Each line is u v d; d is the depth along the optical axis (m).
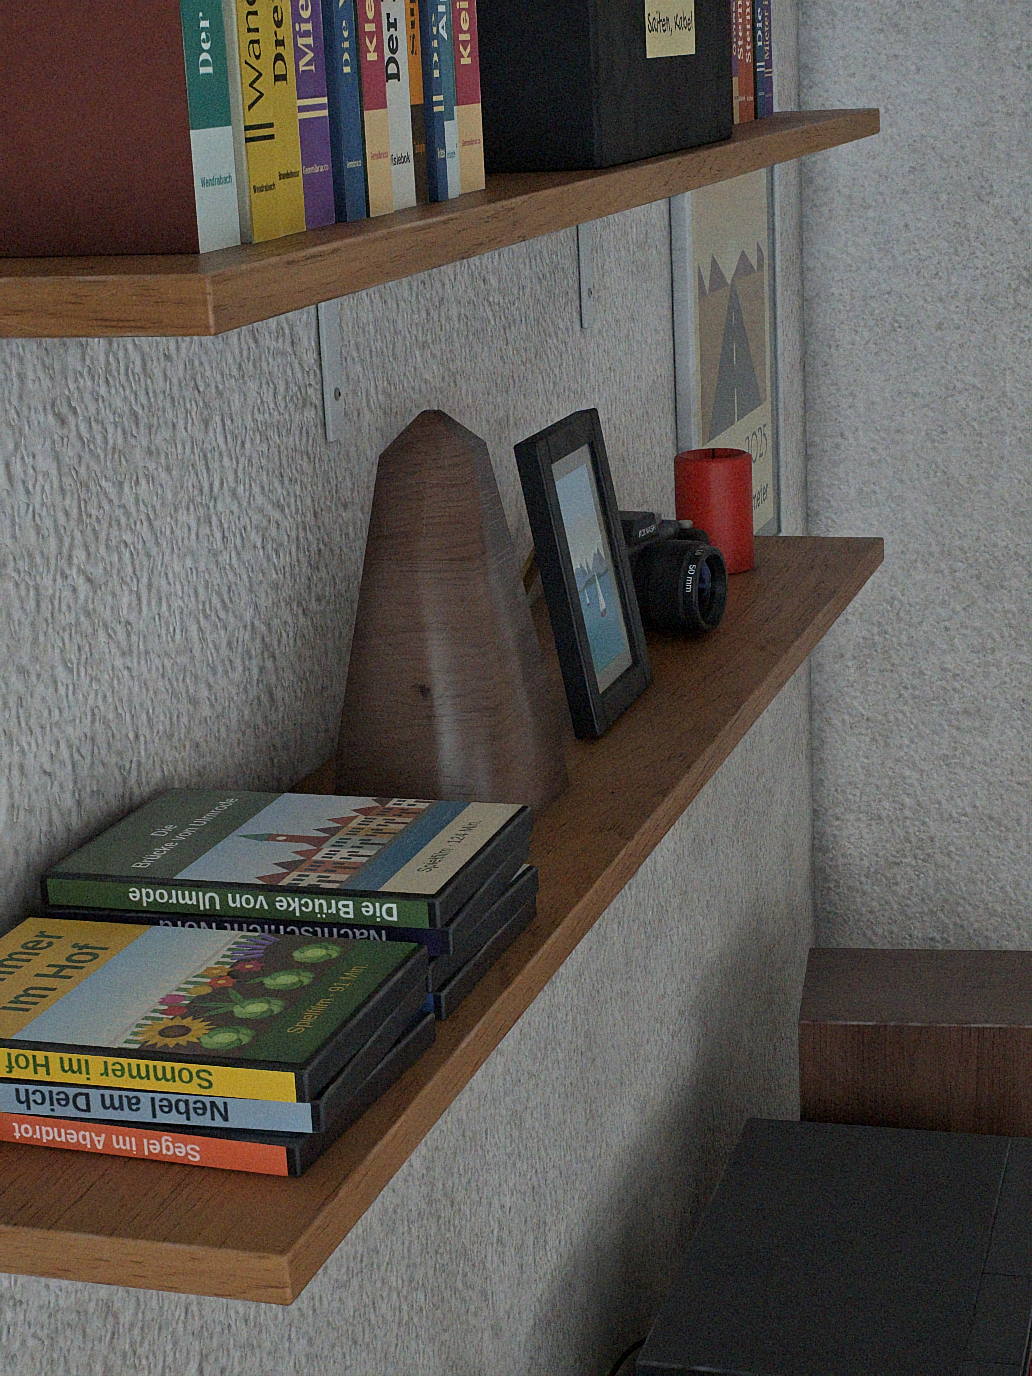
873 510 2.829
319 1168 0.937
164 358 1.252
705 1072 2.450
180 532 1.276
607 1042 2.098
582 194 1.172
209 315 0.787
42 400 1.134
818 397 2.814
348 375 1.490
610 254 2.028
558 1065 1.961
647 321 2.146
